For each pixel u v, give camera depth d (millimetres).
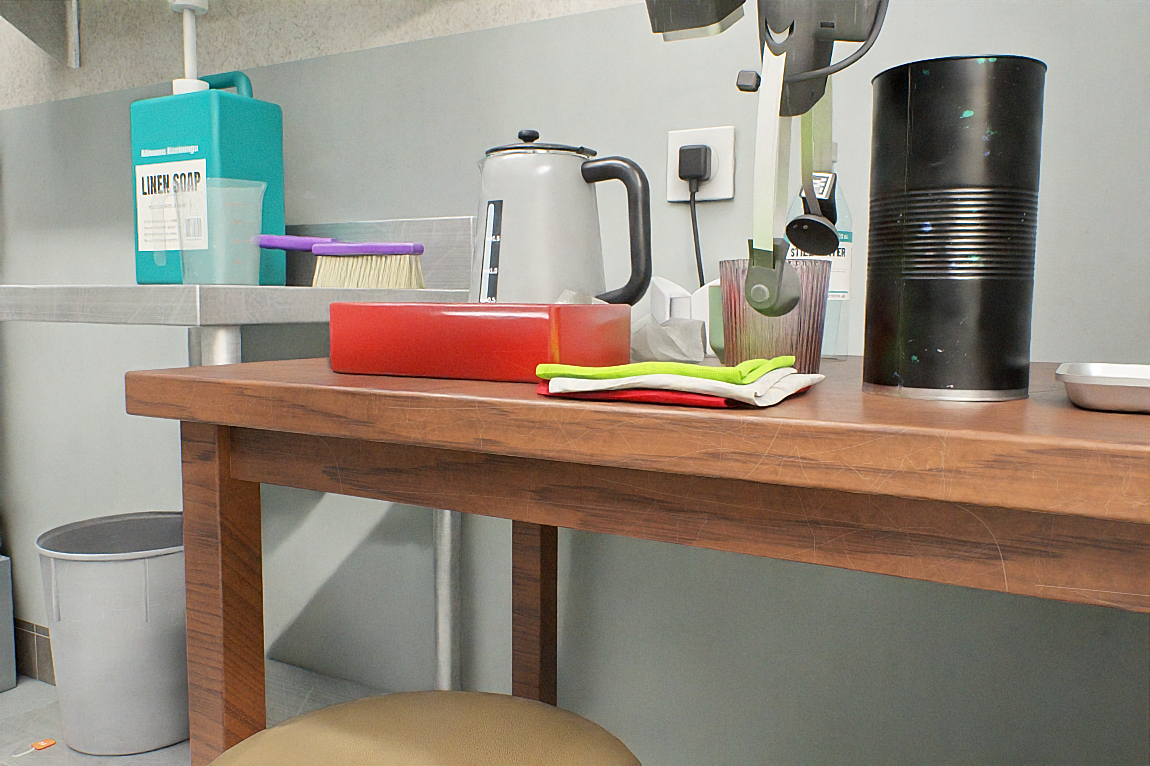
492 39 1239
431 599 1366
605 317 702
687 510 539
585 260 971
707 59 1094
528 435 542
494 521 1299
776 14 518
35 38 1613
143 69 1593
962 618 1001
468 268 1257
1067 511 406
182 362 1601
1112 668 933
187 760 1178
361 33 1349
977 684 998
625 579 1202
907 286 558
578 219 966
